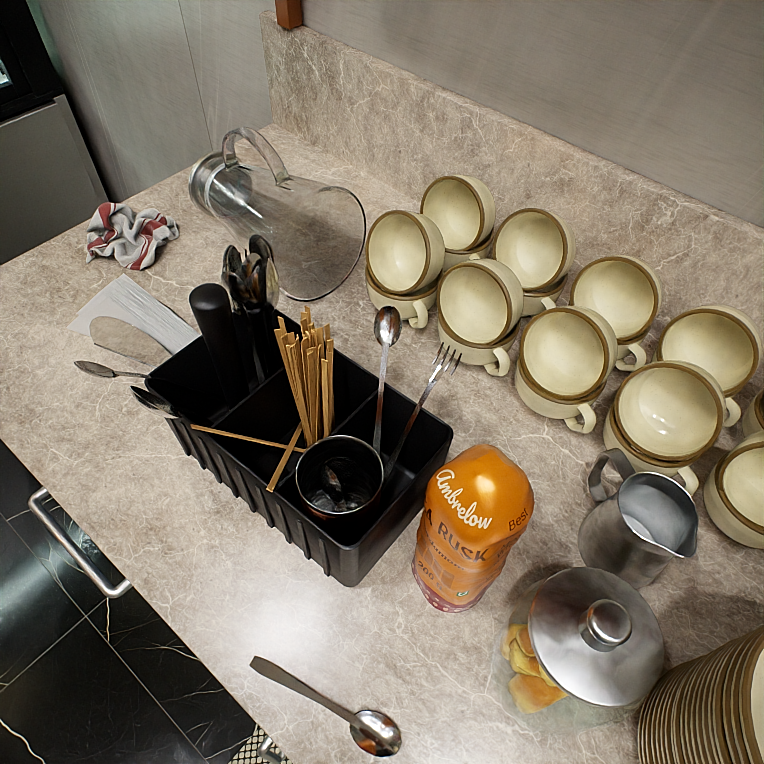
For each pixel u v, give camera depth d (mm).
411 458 578
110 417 627
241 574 532
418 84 740
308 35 813
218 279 757
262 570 535
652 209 634
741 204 592
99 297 601
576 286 646
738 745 325
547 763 453
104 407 634
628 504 560
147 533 552
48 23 1347
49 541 1530
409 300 661
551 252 693
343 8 771
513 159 713
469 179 680
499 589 531
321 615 513
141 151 1432
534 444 624
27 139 1424
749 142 554
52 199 1552
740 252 600
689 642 509
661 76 569
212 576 530
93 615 1424
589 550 532
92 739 1272
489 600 525
